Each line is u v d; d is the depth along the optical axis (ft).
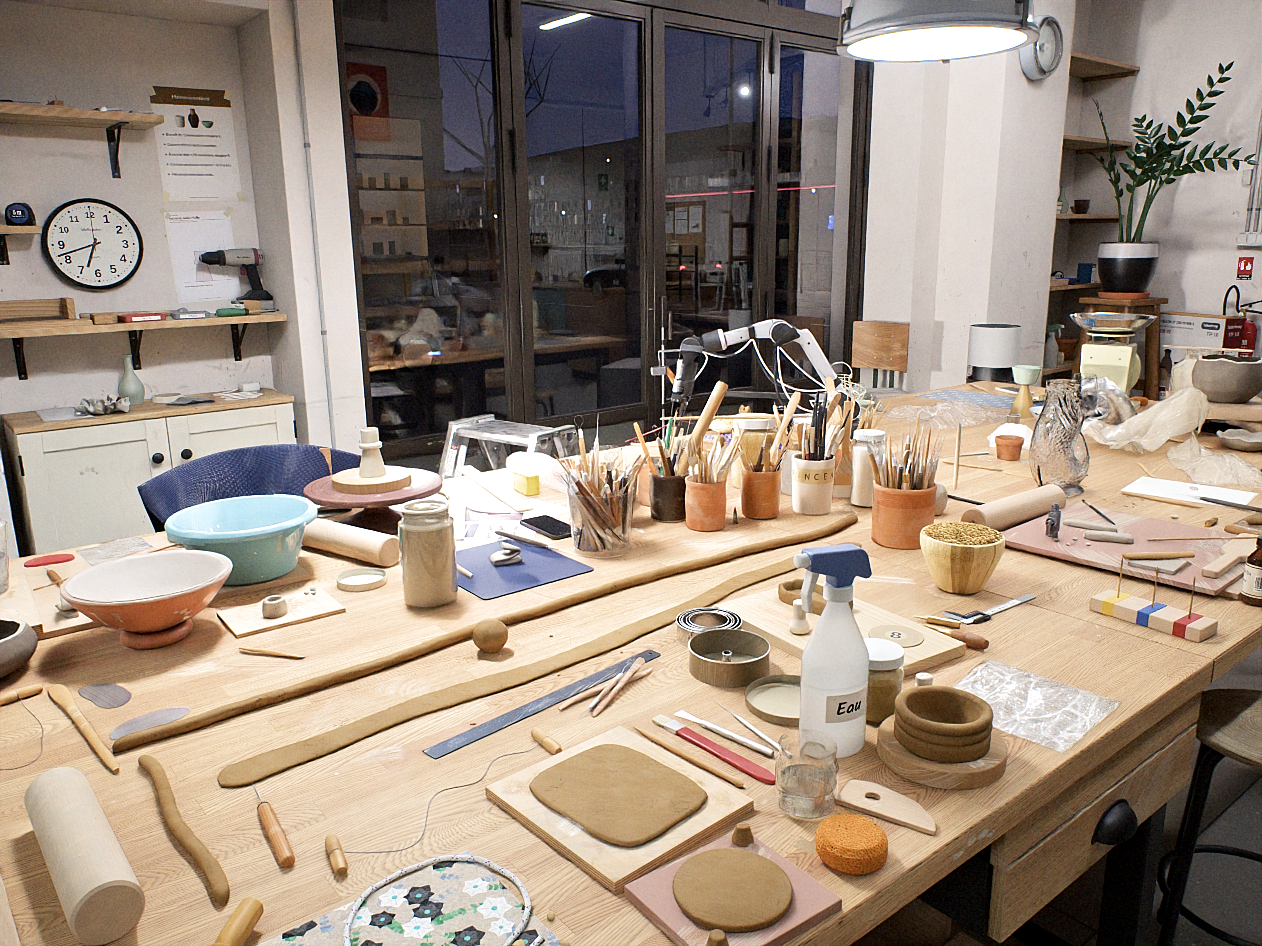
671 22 13.444
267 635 4.907
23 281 9.533
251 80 10.260
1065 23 16.059
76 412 9.352
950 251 16.476
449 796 3.465
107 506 9.483
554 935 2.749
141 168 10.010
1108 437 8.928
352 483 6.408
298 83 9.880
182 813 3.384
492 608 5.226
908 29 6.771
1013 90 15.448
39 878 3.046
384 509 6.678
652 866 3.041
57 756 3.772
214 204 10.518
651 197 13.770
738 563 5.891
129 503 9.605
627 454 8.900
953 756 3.496
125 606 4.447
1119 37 18.451
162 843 3.216
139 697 4.254
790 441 7.286
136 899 2.781
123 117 9.117
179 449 9.789
